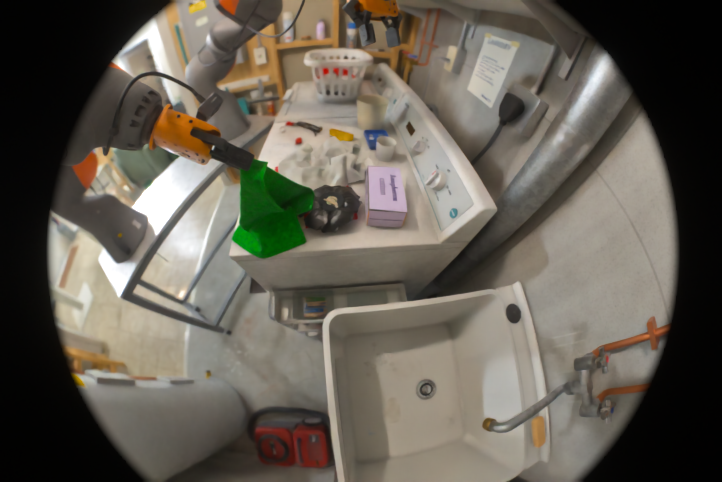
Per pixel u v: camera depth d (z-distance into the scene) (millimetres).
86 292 973
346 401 532
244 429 843
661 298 100
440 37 630
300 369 1092
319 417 901
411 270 631
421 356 689
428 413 583
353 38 852
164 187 614
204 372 983
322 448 728
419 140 557
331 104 853
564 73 208
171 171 665
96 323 885
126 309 1050
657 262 114
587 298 278
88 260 1160
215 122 675
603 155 203
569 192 314
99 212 302
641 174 128
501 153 525
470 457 394
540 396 339
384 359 679
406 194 562
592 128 175
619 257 201
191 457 376
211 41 332
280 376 1056
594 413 137
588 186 260
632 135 122
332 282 651
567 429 232
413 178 600
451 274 773
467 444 475
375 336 718
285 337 1178
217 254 1409
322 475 647
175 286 1237
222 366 1028
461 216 428
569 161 250
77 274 1032
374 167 522
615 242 209
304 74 1083
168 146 185
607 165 200
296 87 1006
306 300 689
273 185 382
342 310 455
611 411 109
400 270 620
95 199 290
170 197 586
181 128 175
